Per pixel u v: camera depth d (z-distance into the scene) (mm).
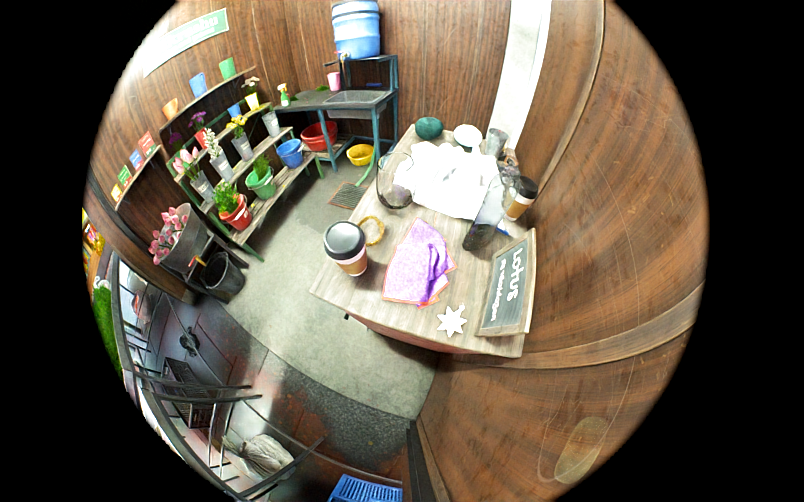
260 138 1451
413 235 392
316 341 989
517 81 989
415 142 616
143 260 486
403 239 392
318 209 1594
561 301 225
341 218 1529
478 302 316
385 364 923
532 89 989
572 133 249
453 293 329
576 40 135
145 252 507
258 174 1128
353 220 428
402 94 1469
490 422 225
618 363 62
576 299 189
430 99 1429
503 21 649
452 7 698
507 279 277
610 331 99
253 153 1182
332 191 1716
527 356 246
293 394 766
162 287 662
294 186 1790
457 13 731
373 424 695
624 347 64
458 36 894
